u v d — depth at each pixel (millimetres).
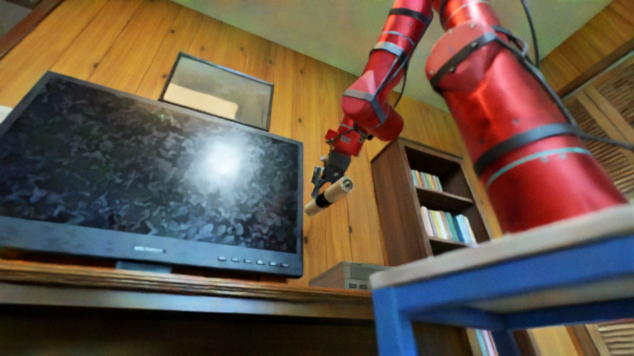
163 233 816
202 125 1079
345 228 1429
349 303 721
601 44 1886
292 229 1002
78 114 898
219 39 1817
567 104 2005
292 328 1035
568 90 2000
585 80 1923
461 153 2363
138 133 950
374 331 1162
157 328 870
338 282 820
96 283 520
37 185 749
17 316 759
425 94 2501
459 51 460
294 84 1897
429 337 992
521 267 217
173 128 1018
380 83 711
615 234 187
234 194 979
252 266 873
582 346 1629
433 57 515
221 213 922
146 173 889
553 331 1671
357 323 1061
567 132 342
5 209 694
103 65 1342
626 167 1656
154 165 914
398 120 810
